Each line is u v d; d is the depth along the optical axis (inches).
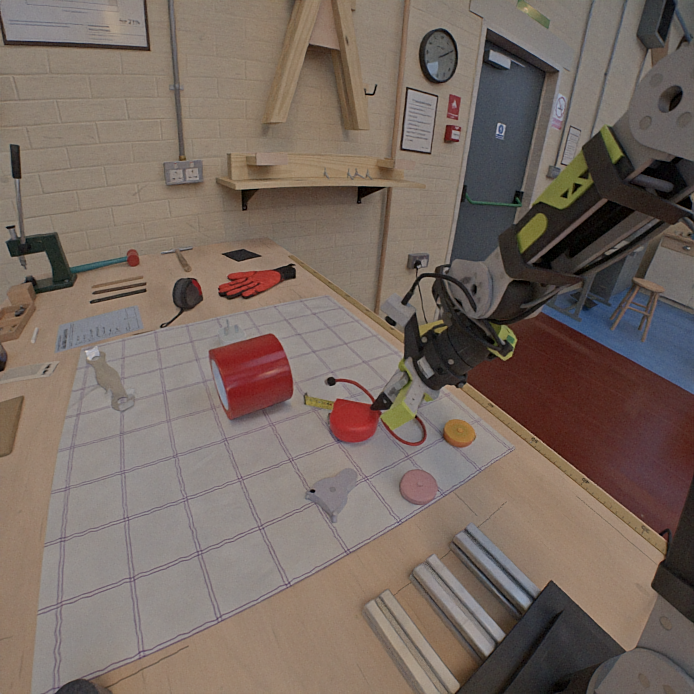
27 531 11.88
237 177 42.77
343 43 42.00
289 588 11.70
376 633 10.12
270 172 44.78
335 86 50.04
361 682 9.00
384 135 59.36
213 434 18.44
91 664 8.40
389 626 9.75
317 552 13.06
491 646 9.08
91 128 36.14
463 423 19.61
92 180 39.23
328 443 18.60
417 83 56.81
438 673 8.47
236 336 25.28
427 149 65.57
